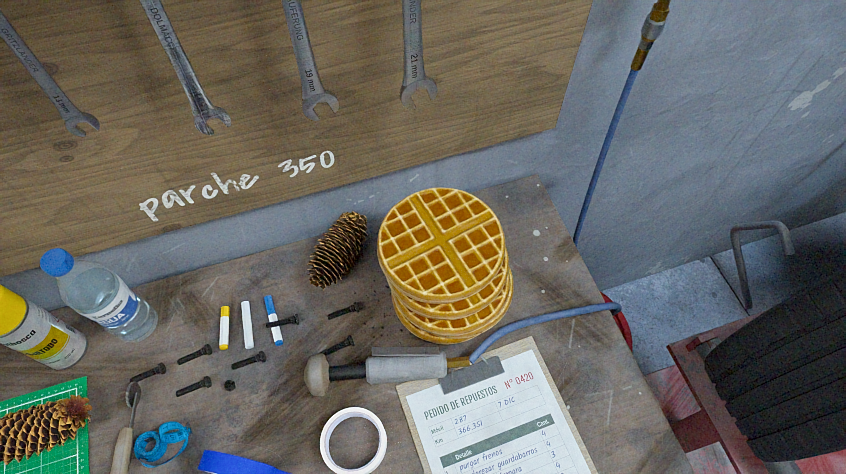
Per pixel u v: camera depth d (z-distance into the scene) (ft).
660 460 2.570
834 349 2.065
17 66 1.724
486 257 2.425
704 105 3.412
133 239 2.622
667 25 2.664
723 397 2.743
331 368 2.662
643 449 2.595
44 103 1.863
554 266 3.073
